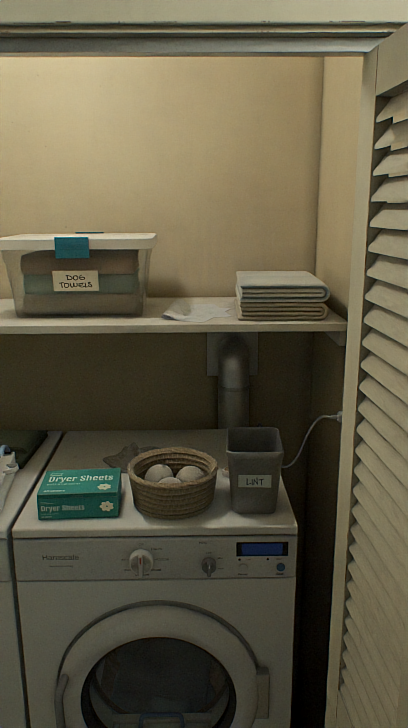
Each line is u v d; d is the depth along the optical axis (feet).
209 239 5.870
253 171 5.715
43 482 4.335
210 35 2.597
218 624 4.240
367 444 2.880
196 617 4.192
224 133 5.624
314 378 6.048
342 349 4.896
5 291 5.966
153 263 5.920
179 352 6.154
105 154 5.654
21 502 4.471
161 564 4.162
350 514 3.046
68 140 5.617
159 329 4.621
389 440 2.502
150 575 4.183
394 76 2.335
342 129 4.829
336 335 4.822
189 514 4.194
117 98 5.532
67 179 5.706
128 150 5.649
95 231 5.833
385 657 2.618
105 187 5.730
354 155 4.479
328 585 5.497
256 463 4.126
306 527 6.561
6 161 5.656
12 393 6.236
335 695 3.372
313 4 2.499
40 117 5.562
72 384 6.222
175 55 2.695
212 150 5.661
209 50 2.638
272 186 5.753
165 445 5.507
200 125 5.603
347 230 4.702
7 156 5.644
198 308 5.298
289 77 5.511
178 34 2.579
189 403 6.296
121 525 4.126
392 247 2.449
